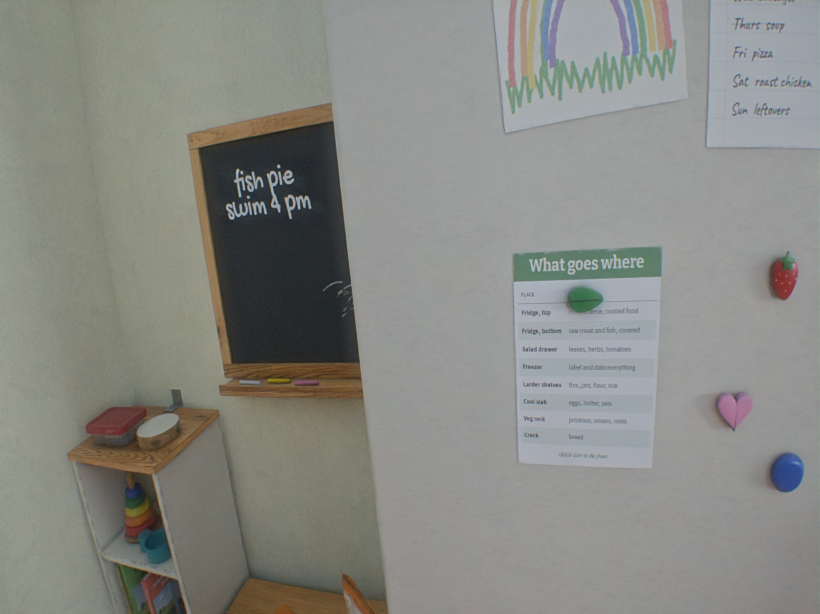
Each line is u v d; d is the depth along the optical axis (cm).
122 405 146.8
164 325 141.9
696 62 33.4
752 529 39.2
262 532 148.5
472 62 38.0
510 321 41.6
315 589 142.0
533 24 36.0
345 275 119.8
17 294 113.2
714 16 32.3
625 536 42.8
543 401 42.2
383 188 42.9
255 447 141.7
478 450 45.2
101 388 139.1
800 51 31.0
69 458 124.3
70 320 129.2
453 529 48.1
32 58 116.5
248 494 146.7
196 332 138.9
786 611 39.8
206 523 132.7
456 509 47.5
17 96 112.6
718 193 34.8
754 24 31.6
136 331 146.0
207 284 134.0
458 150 39.9
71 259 130.0
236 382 132.9
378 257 44.5
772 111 32.4
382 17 39.6
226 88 119.6
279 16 111.7
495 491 45.5
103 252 141.5
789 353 35.5
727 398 37.1
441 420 45.9
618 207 37.2
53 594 117.5
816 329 34.5
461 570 48.9
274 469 141.5
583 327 39.9
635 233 37.2
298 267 123.0
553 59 36.2
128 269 141.6
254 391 126.2
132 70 126.5
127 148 132.4
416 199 42.0
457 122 39.4
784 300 34.4
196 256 133.1
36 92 118.3
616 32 34.5
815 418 35.8
